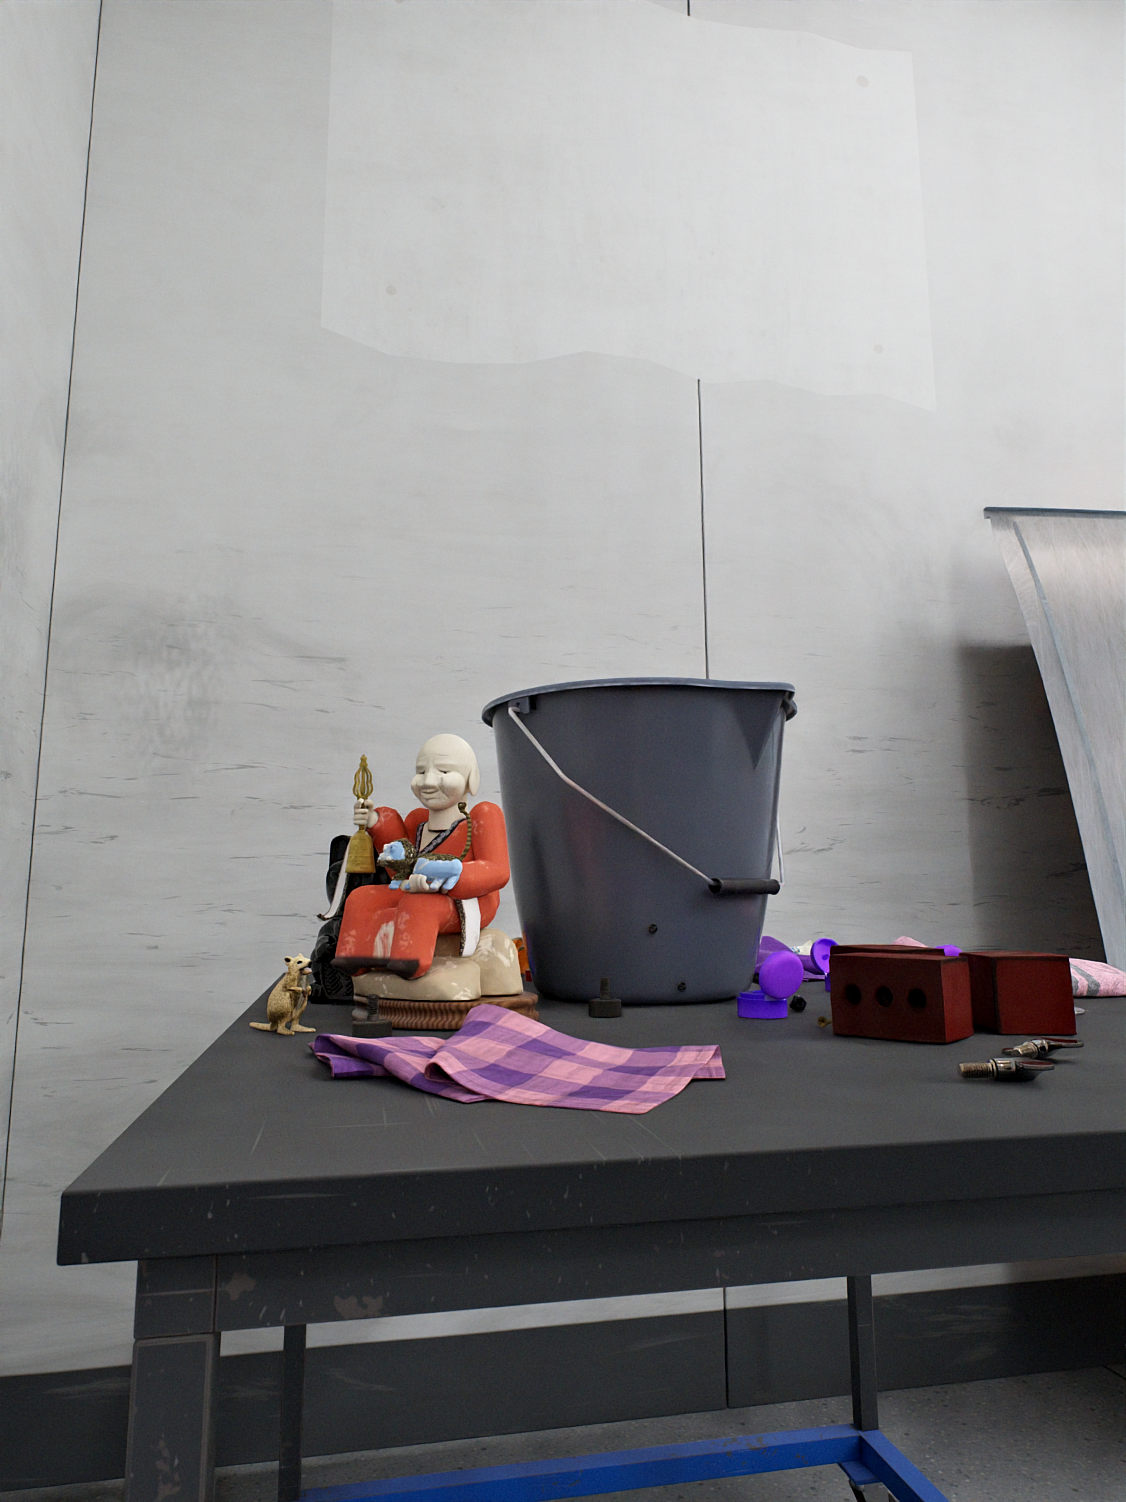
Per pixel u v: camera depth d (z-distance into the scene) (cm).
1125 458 204.9
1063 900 185.6
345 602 166.5
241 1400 144.7
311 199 176.8
